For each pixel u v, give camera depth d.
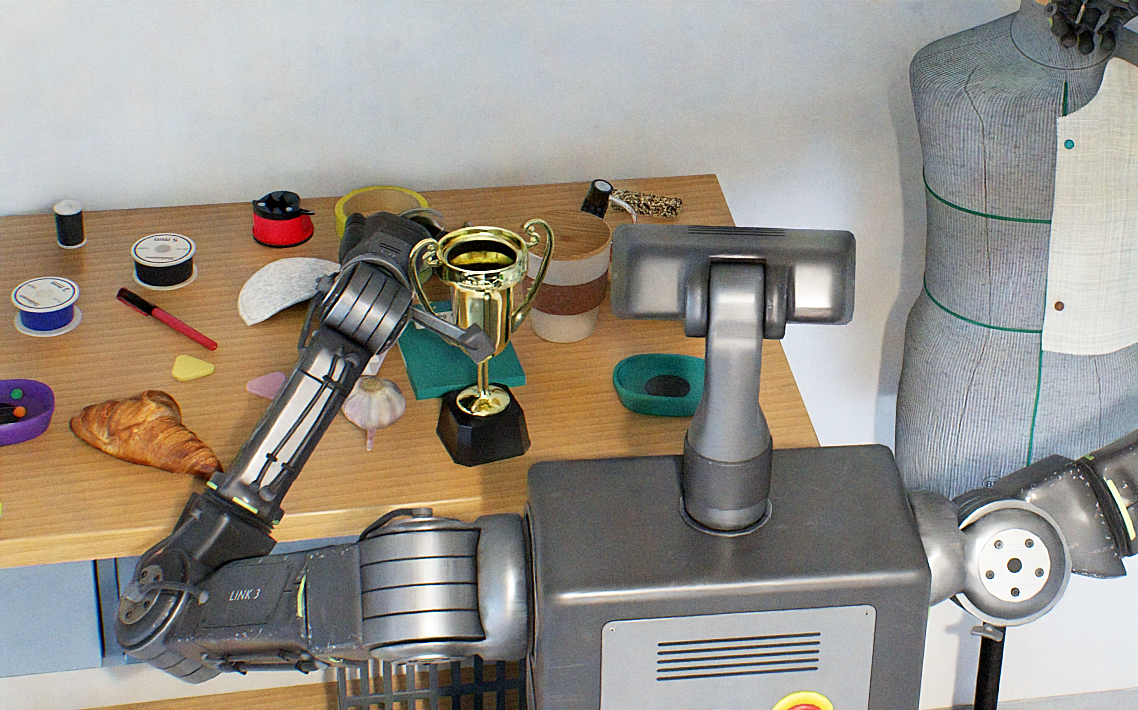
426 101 2.773
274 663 2.065
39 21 2.633
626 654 1.871
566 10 2.754
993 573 1.970
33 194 2.730
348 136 2.774
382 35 2.722
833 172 2.932
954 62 2.559
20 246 2.671
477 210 2.784
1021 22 2.536
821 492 1.955
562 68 2.788
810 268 1.826
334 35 2.710
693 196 2.836
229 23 2.678
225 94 2.718
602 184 2.707
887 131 2.919
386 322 2.201
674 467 1.971
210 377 2.489
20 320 2.551
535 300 2.542
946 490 2.731
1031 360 2.638
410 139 2.792
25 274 2.626
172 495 2.329
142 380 2.479
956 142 2.546
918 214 2.987
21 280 2.616
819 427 3.114
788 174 2.920
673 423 2.466
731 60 2.828
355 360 2.190
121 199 2.755
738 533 1.903
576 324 2.559
